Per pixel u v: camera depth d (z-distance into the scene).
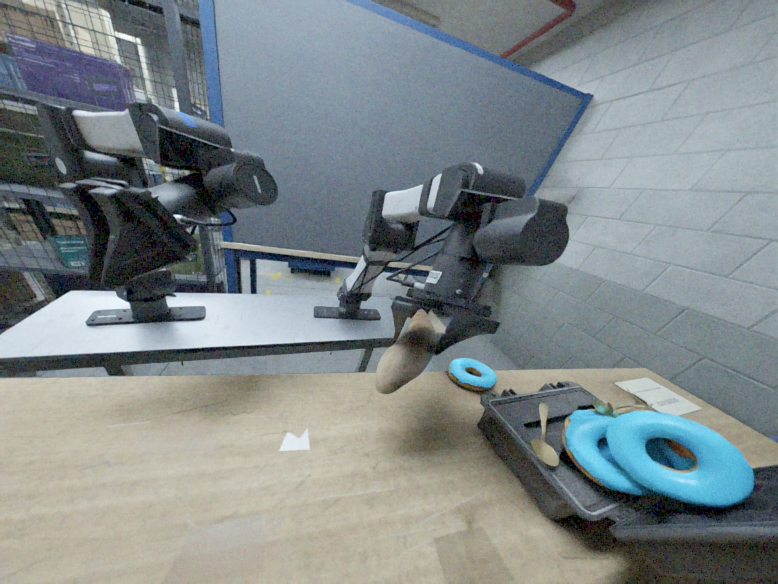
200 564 0.221
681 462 0.258
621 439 0.269
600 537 0.300
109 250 0.252
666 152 1.306
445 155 1.181
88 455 0.280
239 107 0.941
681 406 0.584
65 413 0.317
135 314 0.561
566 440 0.309
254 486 0.283
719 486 0.222
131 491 0.258
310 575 0.227
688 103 1.247
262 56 0.870
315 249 1.351
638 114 1.440
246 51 0.856
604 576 0.266
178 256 0.300
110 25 1.890
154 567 0.215
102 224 0.259
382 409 0.417
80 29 1.742
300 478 0.299
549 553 0.276
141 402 0.349
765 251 0.990
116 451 0.289
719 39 1.170
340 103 0.989
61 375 1.207
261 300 0.770
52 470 0.262
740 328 1.027
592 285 1.574
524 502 0.321
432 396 0.466
